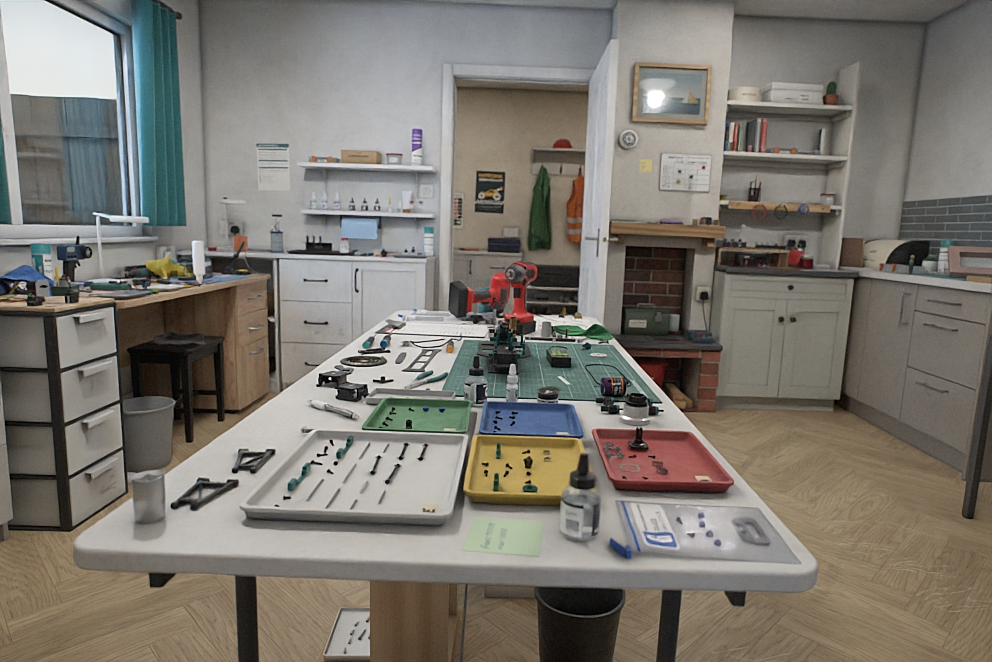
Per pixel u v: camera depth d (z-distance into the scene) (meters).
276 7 3.927
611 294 3.978
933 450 3.143
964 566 2.083
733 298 3.771
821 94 3.814
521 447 0.910
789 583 0.598
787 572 0.599
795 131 4.055
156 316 3.268
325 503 0.703
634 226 3.735
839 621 1.754
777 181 4.105
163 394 3.404
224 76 3.991
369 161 3.899
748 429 3.509
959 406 2.890
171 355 2.912
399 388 1.230
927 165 3.898
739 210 4.116
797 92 3.807
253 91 4.006
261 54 3.971
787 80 4.005
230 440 0.903
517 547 0.629
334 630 1.621
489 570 0.595
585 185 4.028
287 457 0.801
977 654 1.639
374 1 3.924
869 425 3.662
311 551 0.606
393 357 1.516
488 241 6.231
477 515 0.698
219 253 3.735
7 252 2.509
